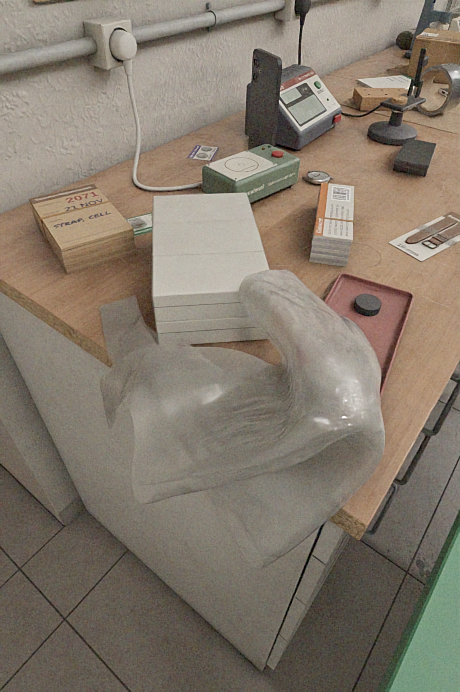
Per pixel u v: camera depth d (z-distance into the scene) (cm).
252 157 69.2
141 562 113.6
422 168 75.3
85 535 118.1
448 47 110.9
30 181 67.7
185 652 100.3
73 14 61.7
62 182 72.2
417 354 46.9
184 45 79.4
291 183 71.7
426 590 28.2
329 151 84.0
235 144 85.3
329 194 62.9
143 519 86.1
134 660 99.1
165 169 76.9
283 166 68.2
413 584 111.4
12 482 128.1
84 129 71.0
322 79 117.1
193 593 96.1
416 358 46.5
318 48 113.7
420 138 89.5
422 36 113.7
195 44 81.2
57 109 66.0
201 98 88.6
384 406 42.0
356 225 65.2
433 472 133.3
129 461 69.6
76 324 49.0
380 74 121.3
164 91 80.4
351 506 35.0
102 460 80.0
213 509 57.9
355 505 35.1
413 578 112.4
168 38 76.0
